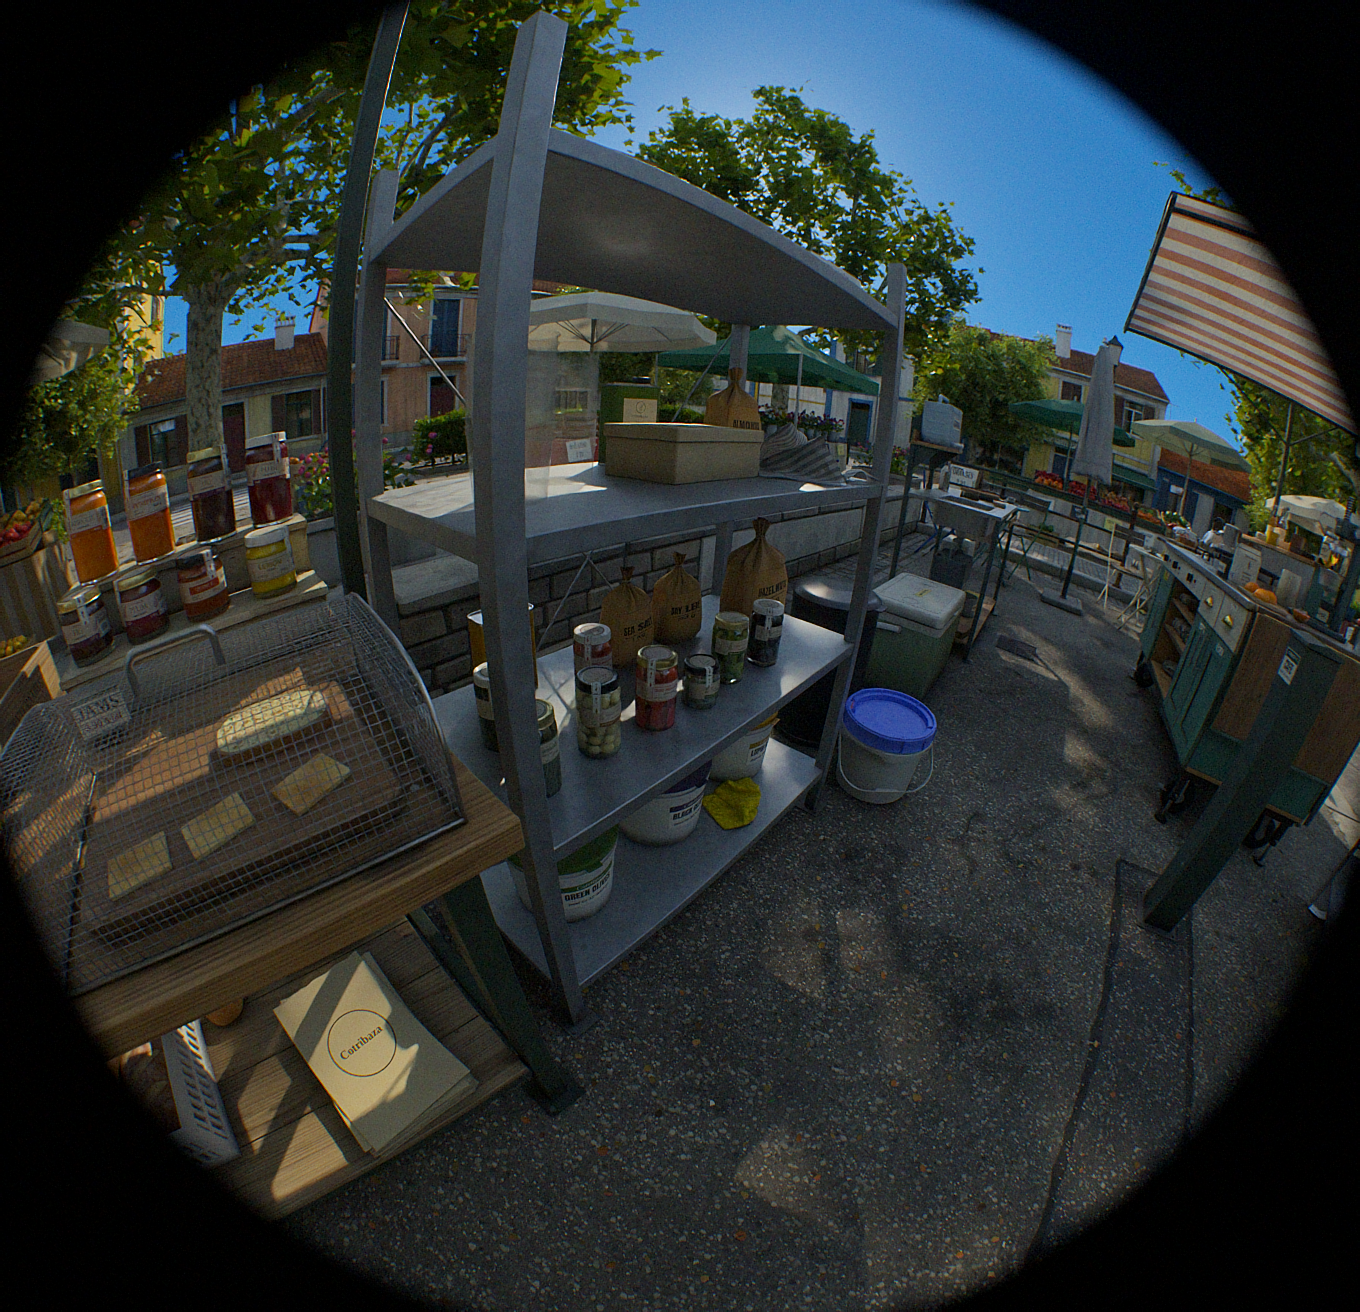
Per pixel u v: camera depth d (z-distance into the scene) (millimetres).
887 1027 842
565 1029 831
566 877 845
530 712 517
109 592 363
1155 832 1275
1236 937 768
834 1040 827
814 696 1716
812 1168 565
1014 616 3281
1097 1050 652
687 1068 776
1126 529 3573
